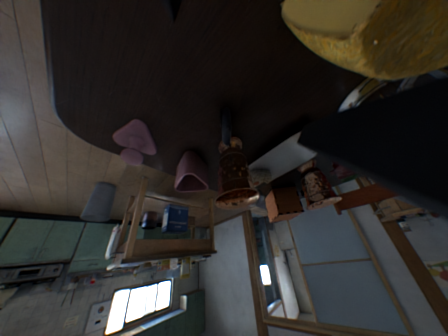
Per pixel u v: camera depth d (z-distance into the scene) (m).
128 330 2.675
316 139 0.067
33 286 1.905
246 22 0.139
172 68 0.163
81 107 0.184
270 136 0.283
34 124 0.959
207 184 0.307
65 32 0.128
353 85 0.214
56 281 2.227
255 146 0.302
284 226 4.472
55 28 0.125
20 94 0.803
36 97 0.827
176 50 0.150
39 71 0.731
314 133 0.069
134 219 1.430
